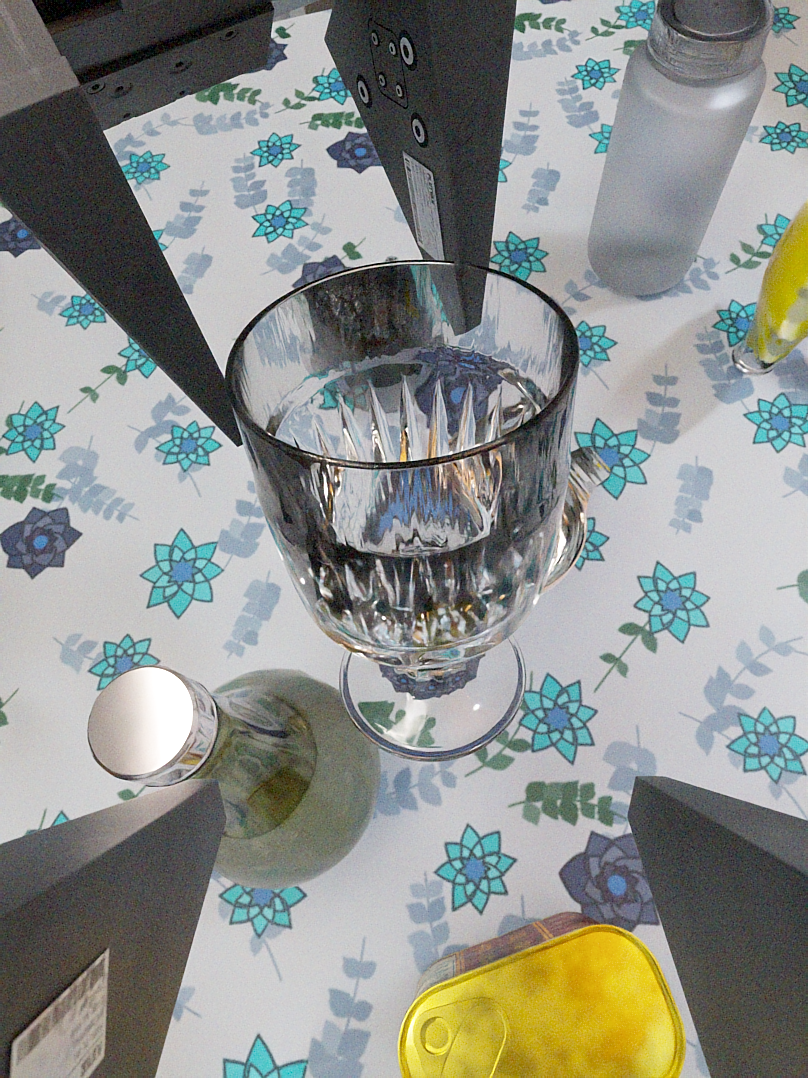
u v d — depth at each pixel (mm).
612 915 342
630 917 342
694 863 100
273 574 423
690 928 102
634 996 261
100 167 134
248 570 425
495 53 156
